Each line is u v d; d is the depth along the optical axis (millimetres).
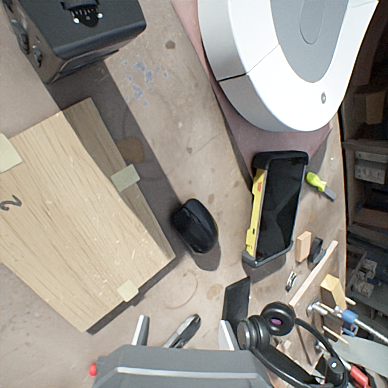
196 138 343
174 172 336
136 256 323
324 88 375
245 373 143
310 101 357
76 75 233
